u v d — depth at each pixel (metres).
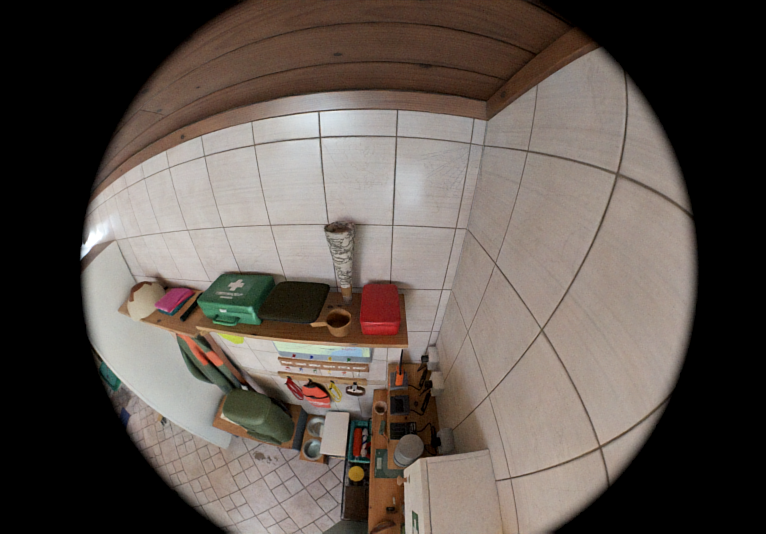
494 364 0.432
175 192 0.525
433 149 0.503
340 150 0.503
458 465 0.355
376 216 0.615
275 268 0.722
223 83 0.277
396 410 0.854
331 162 0.521
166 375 0.922
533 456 0.235
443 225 0.631
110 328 0.513
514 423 0.316
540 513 0.145
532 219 0.323
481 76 0.317
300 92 0.401
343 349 0.992
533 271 0.323
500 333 0.422
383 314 0.603
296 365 1.100
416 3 0.148
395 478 0.824
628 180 0.132
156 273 0.735
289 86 0.365
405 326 0.655
